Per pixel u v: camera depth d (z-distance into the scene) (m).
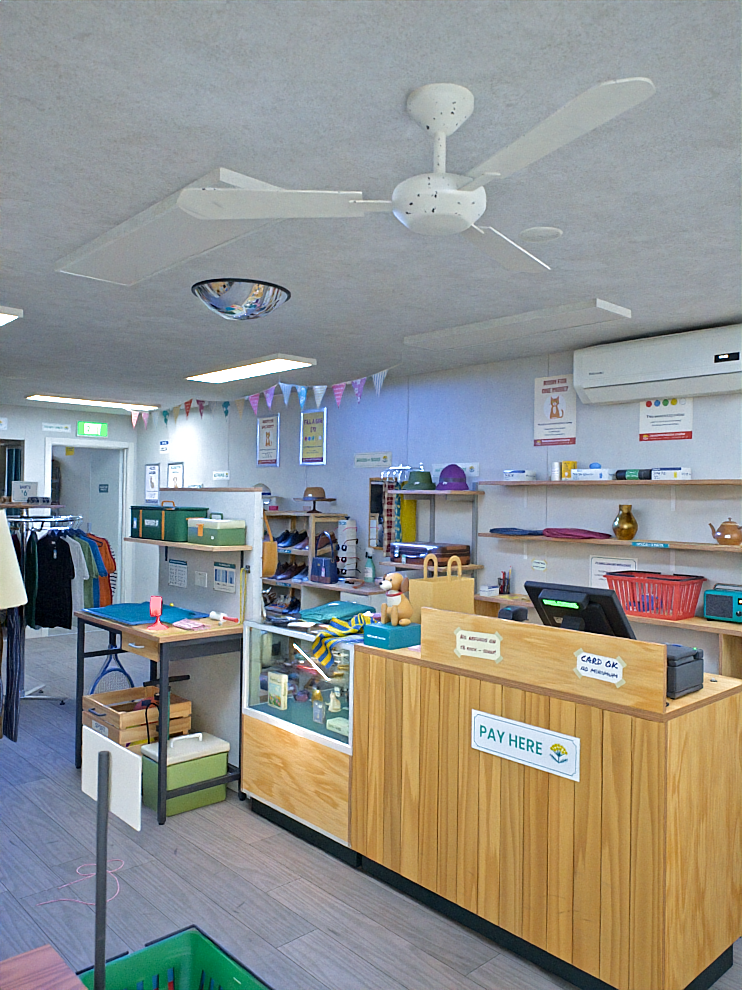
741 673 3.743
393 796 2.903
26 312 3.804
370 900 2.875
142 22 1.451
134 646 3.633
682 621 3.788
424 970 2.454
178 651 3.588
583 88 1.661
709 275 3.015
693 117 1.779
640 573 4.183
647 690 2.164
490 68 1.589
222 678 4.021
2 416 7.761
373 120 1.815
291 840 3.367
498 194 2.245
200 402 6.425
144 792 3.722
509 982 2.399
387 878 3.006
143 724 4.118
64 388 6.549
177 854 3.220
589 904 2.288
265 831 3.453
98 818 1.559
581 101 1.248
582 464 4.495
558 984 2.393
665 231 2.532
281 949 2.556
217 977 1.846
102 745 1.601
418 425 5.478
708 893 2.333
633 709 2.194
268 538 6.393
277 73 1.619
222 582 4.031
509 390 4.892
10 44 1.529
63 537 5.325
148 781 3.688
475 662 2.622
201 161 2.052
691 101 1.708
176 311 3.737
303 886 2.971
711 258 2.805
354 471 5.978
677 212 2.364
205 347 4.638
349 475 6.020
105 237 2.620
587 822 2.297
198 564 4.219
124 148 1.982
